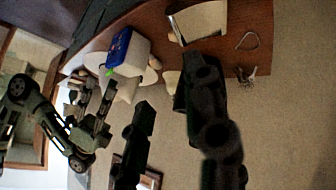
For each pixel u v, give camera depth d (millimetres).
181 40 235
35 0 899
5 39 1132
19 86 295
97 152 965
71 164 333
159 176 571
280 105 377
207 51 338
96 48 386
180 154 562
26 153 2465
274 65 412
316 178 239
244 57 329
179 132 592
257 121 415
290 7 384
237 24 223
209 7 173
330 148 235
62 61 1979
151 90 755
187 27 208
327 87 276
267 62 323
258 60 325
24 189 1235
